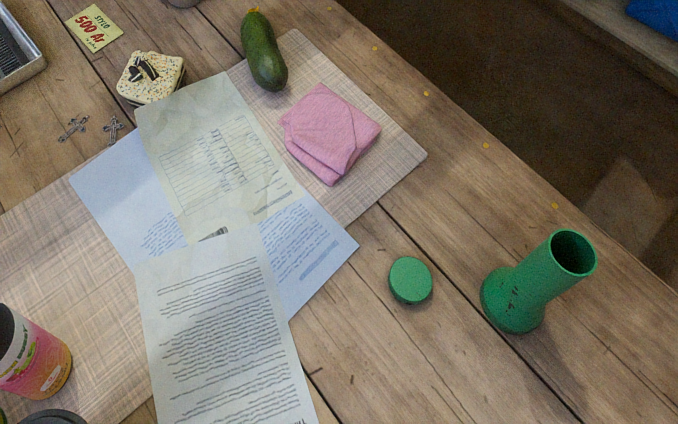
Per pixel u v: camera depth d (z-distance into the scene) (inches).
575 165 63.94
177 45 32.73
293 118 28.84
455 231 25.33
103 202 26.51
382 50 32.08
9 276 24.47
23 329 17.96
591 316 22.95
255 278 24.11
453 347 22.38
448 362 22.05
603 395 21.20
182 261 24.64
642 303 23.22
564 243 19.43
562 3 76.49
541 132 66.76
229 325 22.96
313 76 30.92
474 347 22.36
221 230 25.48
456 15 78.98
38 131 29.23
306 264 24.46
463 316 23.09
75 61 32.14
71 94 30.67
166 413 21.14
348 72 31.15
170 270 24.41
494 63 73.45
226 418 21.01
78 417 16.23
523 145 65.72
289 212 25.97
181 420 21.00
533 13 78.86
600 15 72.55
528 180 26.80
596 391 21.29
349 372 21.91
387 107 29.62
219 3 34.78
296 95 30.15
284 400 21.34
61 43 33.03
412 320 23.04
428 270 23.69
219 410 21.17
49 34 33.50
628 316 22.92
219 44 32.70
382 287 23.89
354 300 23.59
